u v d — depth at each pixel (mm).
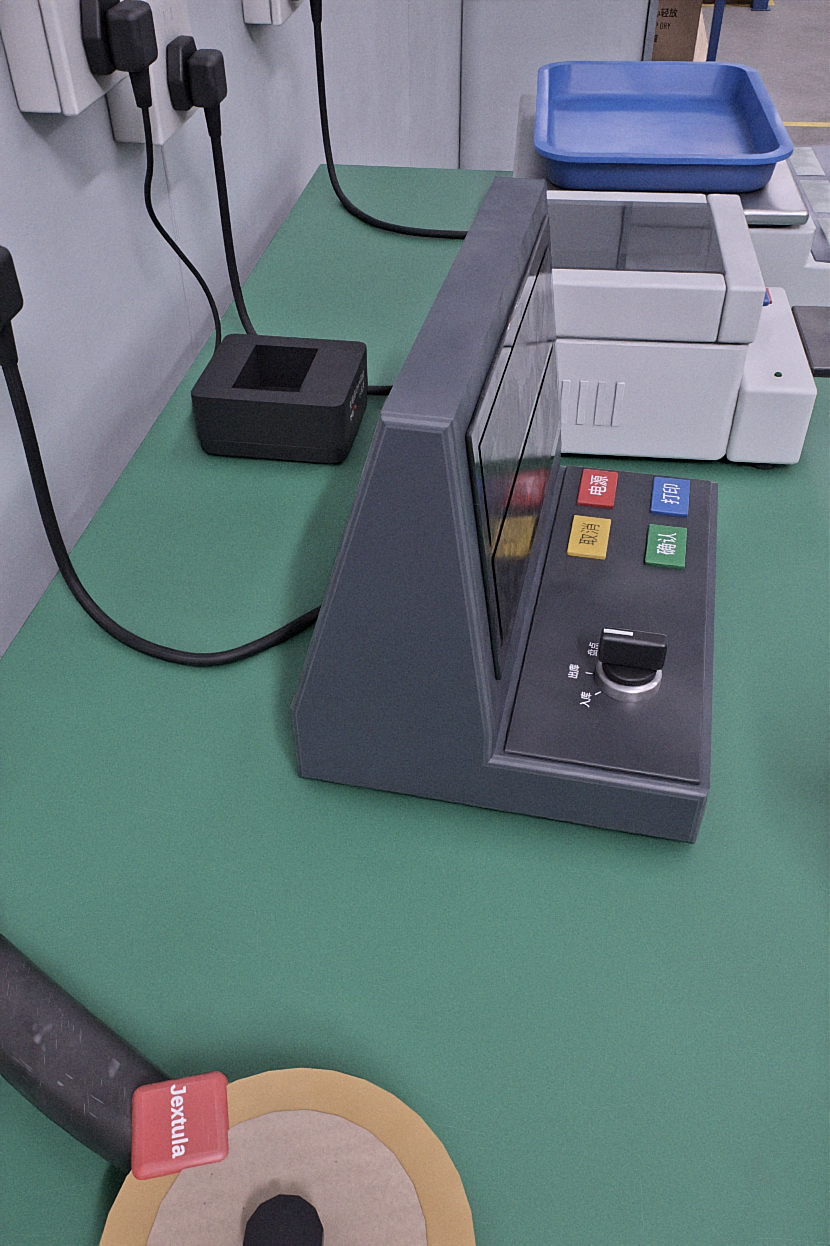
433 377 381
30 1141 383
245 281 931
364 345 740
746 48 4920
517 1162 375
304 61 1155
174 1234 309
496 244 470
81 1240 358
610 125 936
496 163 2574
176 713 540
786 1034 409
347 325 864
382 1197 316
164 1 690
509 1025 412
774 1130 382
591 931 443
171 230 825
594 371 663
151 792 501
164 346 832
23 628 590
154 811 493
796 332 712
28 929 447
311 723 470
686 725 470
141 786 504
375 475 377
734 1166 373
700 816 454
